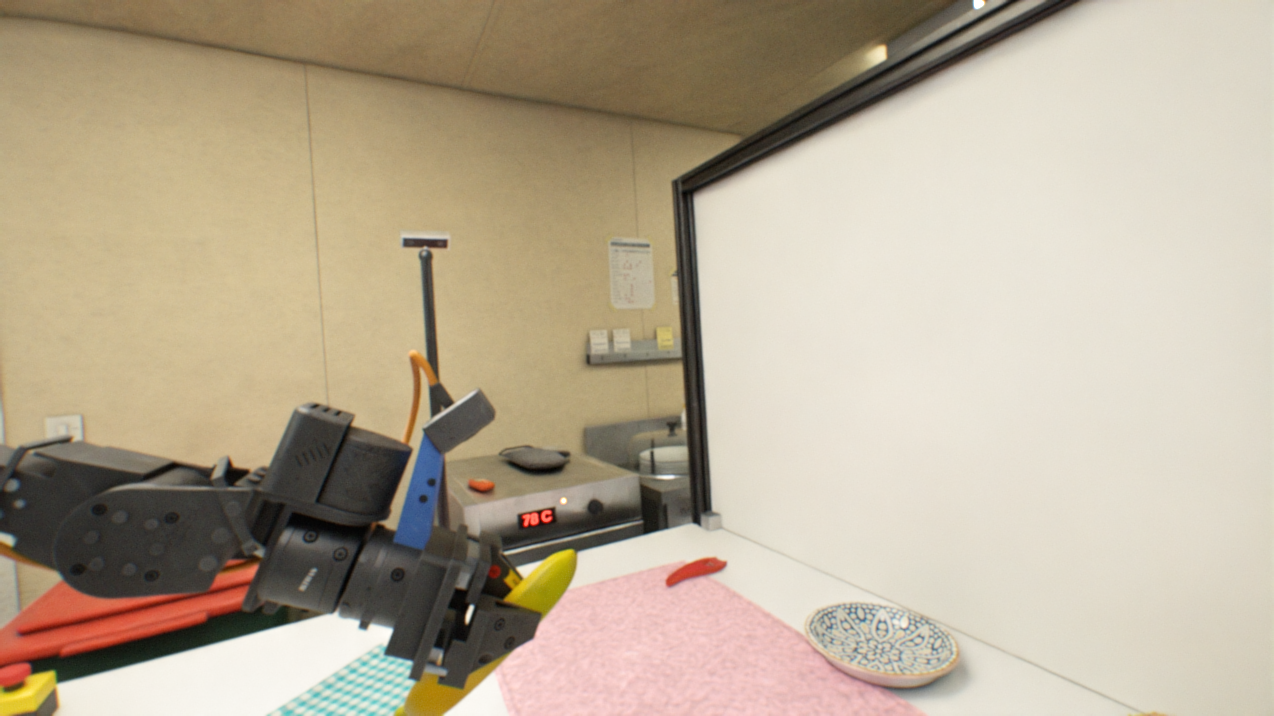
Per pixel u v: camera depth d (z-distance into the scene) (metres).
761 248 1.143
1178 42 0.566
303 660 0.839
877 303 0.901
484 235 2.009
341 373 1.775
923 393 0.838
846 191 0.942
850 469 0.972
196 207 1.599
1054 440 0.685
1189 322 0.571
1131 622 0.630
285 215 1.706
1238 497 0.548
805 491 1.073
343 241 1.784
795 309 1.067
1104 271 0.630
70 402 1.464
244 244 1.654
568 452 1.756
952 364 0.795
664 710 0.668
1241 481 0.546
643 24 1.648
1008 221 0.716
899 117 0.845
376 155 1.835
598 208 2.235
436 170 1.929
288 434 0.317
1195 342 0.568
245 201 1.657
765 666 0.746
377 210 1.835
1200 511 0.573
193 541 0.293
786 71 1.997
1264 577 0.536
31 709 0.693
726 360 1.273
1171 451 0.590
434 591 0.324
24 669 0.711
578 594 1.003
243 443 1.645
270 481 0.312
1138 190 0.600
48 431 1.437
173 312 1.570
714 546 1.212
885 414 0.901
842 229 0.955
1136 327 0.608
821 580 1.008
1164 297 0.587
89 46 1.493
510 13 1.551
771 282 1.123
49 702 0.730
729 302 1.250
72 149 1.473
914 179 0.829
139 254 1.536
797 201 1.044
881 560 0.925
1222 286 0.549
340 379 1.774
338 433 0.325
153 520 0.285
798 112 0.975
